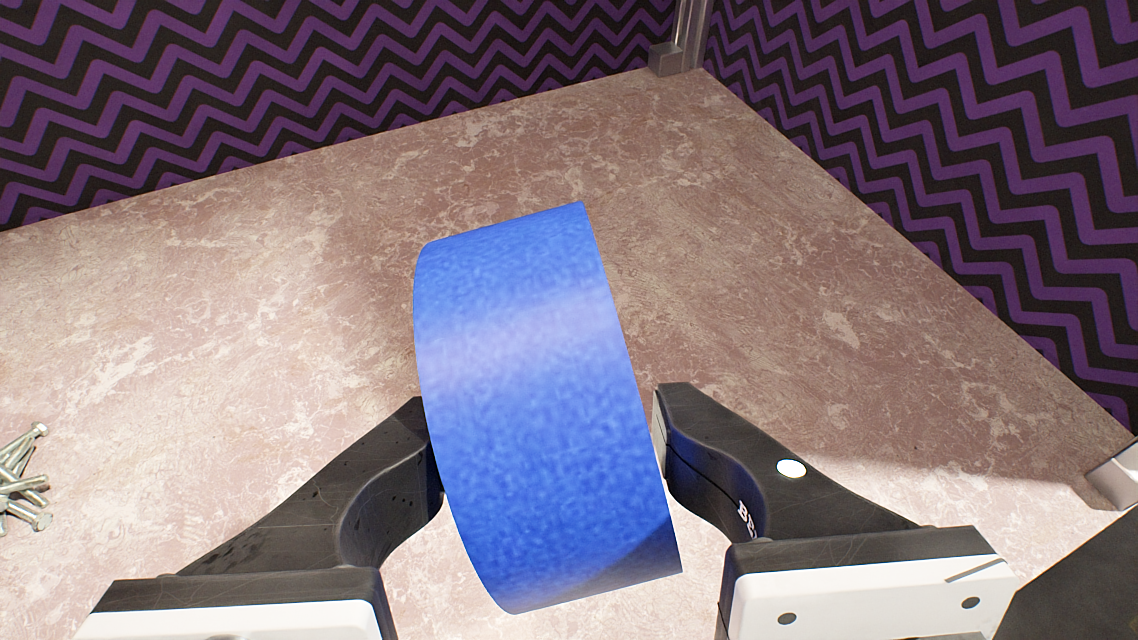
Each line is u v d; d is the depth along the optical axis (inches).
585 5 32.11
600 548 5.58
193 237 26.79
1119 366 20.33
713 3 33.79
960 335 23.45
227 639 3.25
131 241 26.61
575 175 29.80
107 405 21.16
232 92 27.35
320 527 4.45
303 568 4.09
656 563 5.88
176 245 26.46
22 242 26.55
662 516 5.46
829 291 24.91
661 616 16.88
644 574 6.05
